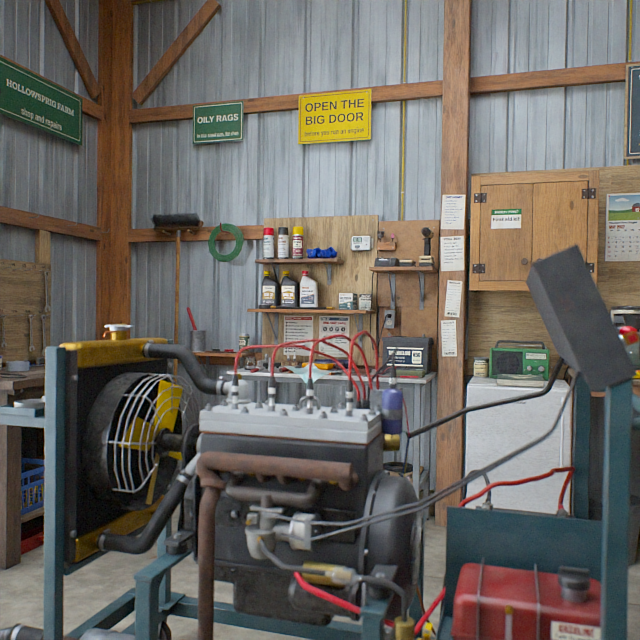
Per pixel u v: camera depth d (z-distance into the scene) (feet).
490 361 11.013
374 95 12.226
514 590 4.274
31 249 11.918
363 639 4.193
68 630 7.516
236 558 5.234
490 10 11.690
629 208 10.880
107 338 13.997
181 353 5.969
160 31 13.739
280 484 5.122
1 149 11.208
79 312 13.269
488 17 11.702
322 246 12.517
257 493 4.871
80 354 5.287
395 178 12.250
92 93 13.377
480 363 11.122
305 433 5.053
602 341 3.725
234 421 5.243
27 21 11.724
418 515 5.346
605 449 3.808
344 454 4.959
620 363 3.697
